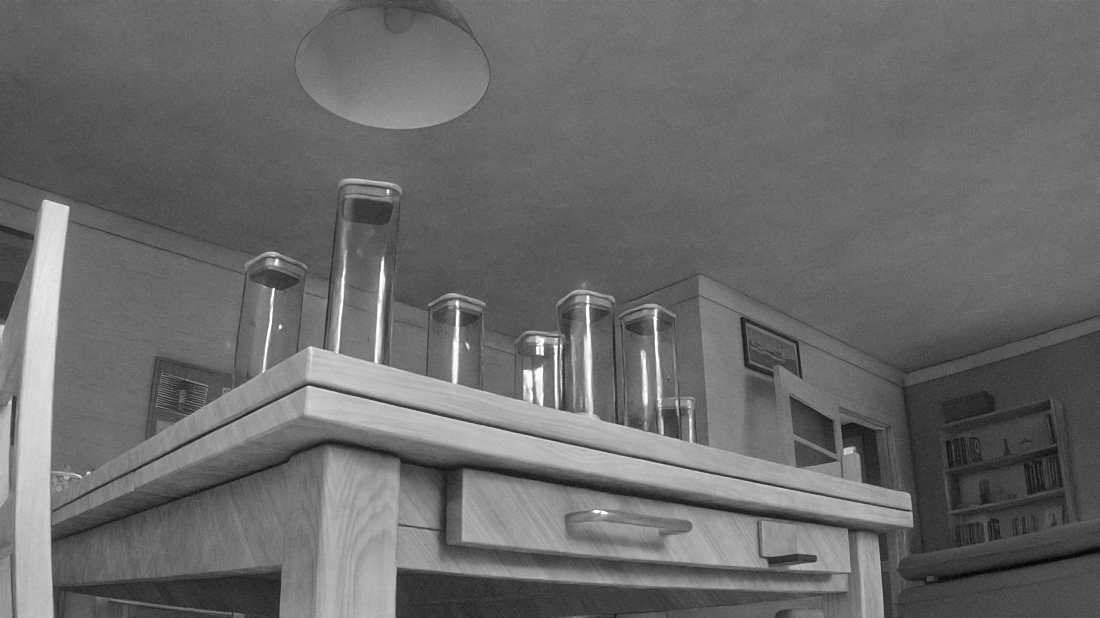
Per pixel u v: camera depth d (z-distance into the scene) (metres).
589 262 4.447
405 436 0.576
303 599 0.551
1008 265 4.430
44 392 0.604
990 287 4.719
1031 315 5.133
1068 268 4.445
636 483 0.727
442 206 3.887
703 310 4.627
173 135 3.273
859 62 2.877
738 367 4.716
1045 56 2.734
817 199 3.812
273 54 2.840
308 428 0.553
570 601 1.447
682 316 4.687
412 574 1.568
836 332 5.410
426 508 0.641
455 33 1.703
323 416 0.536
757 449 4.630
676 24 2.733
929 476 5.942
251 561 0.653
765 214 3.954
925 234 4.111
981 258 4.355
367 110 1.785
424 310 5.020
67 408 3.508
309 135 3.324
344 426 0.548
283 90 3.039
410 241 4.211
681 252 4.337
